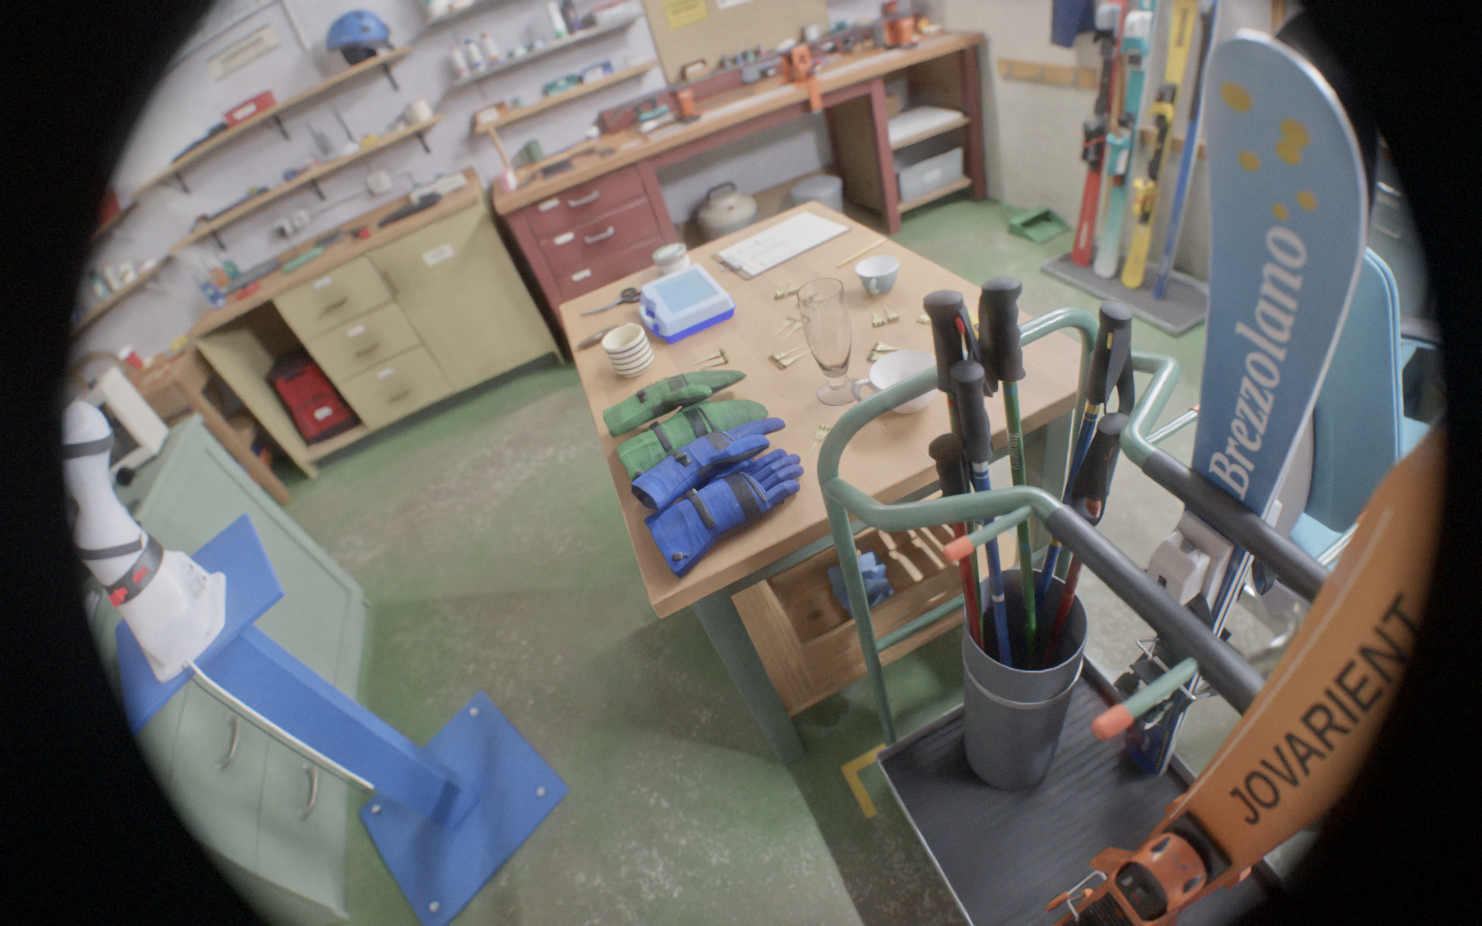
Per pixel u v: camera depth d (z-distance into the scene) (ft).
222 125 6.969
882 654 4.128
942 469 2.081
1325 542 2.600
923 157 11.057
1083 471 2.023
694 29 9.113
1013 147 9.568
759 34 9.496
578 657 5.485
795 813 4.045
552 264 8.566
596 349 4.551
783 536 2.717
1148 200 6.805
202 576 2.848
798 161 11.001
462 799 4.450
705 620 3.073
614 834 4.207
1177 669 1.281
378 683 5.785
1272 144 0.924
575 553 6.515
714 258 5.263
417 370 8.974
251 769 3.859
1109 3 6.347
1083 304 7.583
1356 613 0.848
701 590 2.688
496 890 4.046
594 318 4.979
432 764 4.309
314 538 7.993
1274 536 1.412
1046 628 3.016
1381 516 0.758
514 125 8.985
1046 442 3.360
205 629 2.644
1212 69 0.902
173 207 7.591
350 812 4.743
